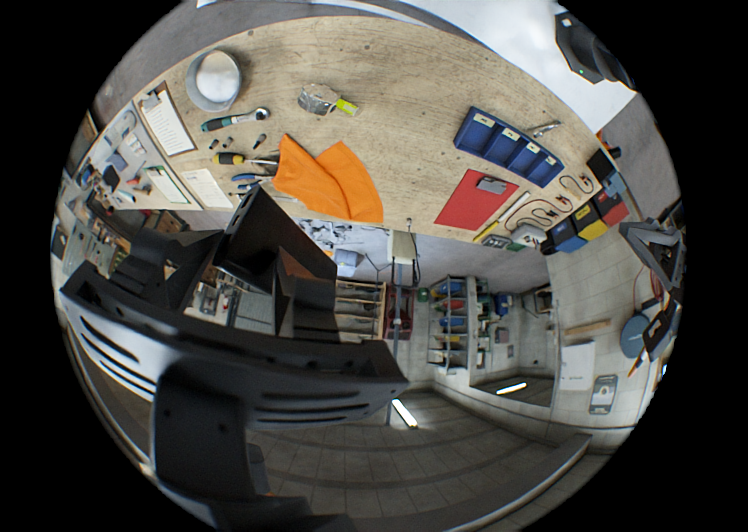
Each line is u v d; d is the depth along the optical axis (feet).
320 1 0.860
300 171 1.450
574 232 3.449
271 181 1.589
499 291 14.820
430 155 1.220
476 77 0.624
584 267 3.667
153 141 0.853
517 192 1.351
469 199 1.564
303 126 1.068
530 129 0.792
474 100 0.762
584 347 2.748
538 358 11.562
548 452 1.758
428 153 1.207
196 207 1.986
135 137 0.650
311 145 1.223
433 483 2.442
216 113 0.847
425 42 0.508
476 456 3.374
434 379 12.822
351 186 1.611
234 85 0.666
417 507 1.498
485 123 0.874
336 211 1.974
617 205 1.773
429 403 9.913
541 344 11.794
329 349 0.209
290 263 0.357
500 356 14.099
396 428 6.536
